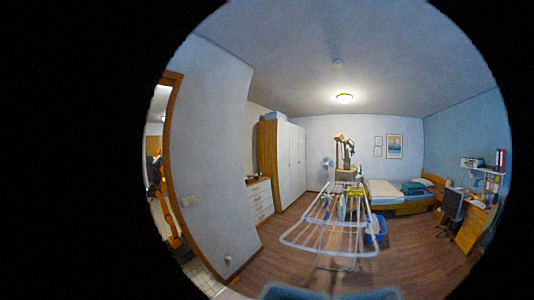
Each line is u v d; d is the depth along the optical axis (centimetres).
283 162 237.9
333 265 100.2
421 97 155.9
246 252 84.2
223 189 78.2
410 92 150.9
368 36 60.7
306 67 116.6
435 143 223.7
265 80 132.3
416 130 287.2
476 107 66.5
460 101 104.8
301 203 284.5
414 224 155.5
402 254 96.9
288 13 34.6
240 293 30.2
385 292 19.0
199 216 45.3
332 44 77.2
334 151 344.7
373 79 137.9
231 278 43.0
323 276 82.4
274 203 225.8
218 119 71.0
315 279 77.4
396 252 104.4
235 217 86.2
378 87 159.5
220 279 29.6
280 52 82.0
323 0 25.3
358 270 88.4
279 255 109.1
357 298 20.5
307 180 368.4
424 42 42.4
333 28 55.7
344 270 89.4
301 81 151.1
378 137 315.2
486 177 54.1
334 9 34.4
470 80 43.9
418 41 45.1
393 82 134.8
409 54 68.2
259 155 224.9
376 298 19.6
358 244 137.5
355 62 104.8
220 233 61.3
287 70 118.3
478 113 65.2
